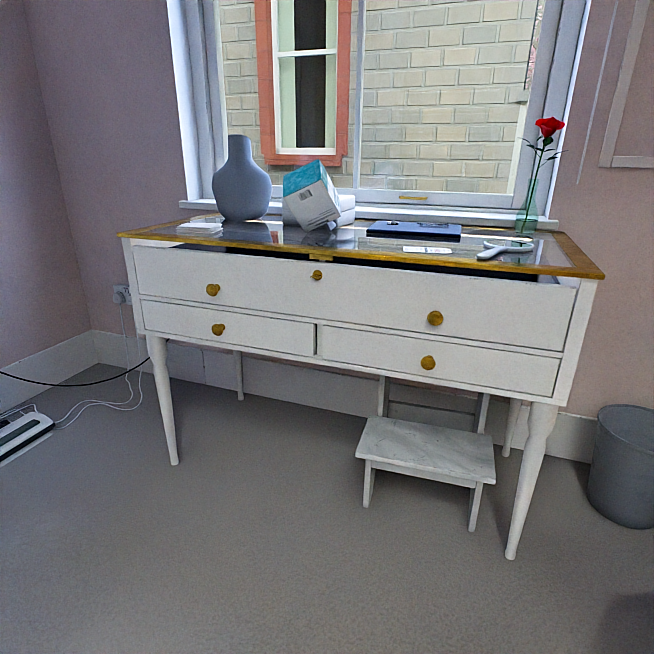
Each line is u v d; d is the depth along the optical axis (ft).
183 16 5.055
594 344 4.541
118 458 4.965
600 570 3.688
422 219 4.603
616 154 3.911
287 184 3.738
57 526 4.056
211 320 3.860
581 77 3.802
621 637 3.175
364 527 4.085
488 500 4.424
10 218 5.594
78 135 5.798
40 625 3.208
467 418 4.717
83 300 6.817
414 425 4.403
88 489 4.504
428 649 3.083
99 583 3.525
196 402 6.096
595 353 4.569
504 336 3.033
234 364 5.966
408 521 4.158
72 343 6.680
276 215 5.030
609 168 3.965
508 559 3.779
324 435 5.415
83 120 5.689
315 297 3.427
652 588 3.539
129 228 6.059
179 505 4.314
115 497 4.404
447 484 4.632
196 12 5.034
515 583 3.567
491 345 3.087
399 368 3.398
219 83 5.332
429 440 4.174
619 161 3.890
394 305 3.227
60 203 6.225
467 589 3.513
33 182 5.814
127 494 4.445
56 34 5.379
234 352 5.862
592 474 4.324
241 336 3.810
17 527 4.040
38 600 3.386
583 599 3.445
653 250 4.074
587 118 3.890
